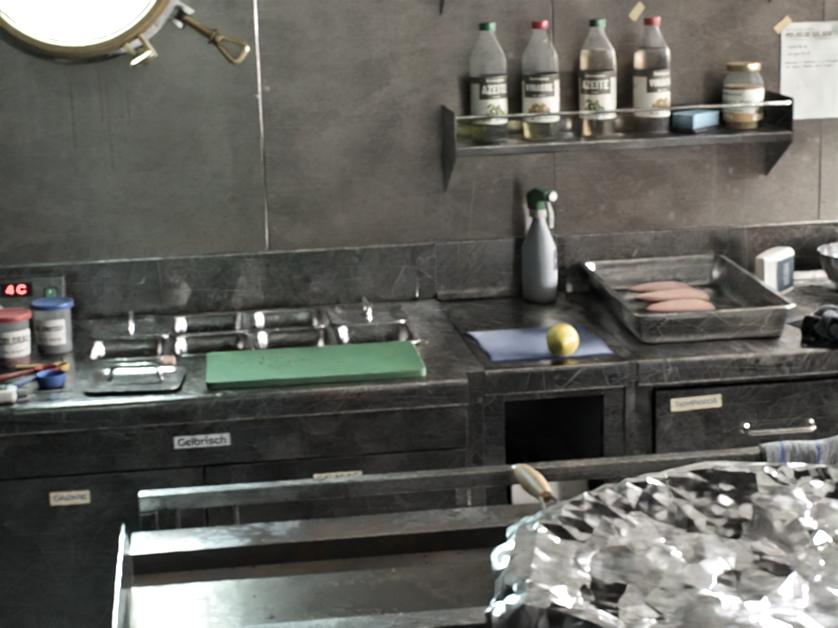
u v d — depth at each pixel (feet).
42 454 10.146
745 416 10.881
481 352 10.912
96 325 11.894
